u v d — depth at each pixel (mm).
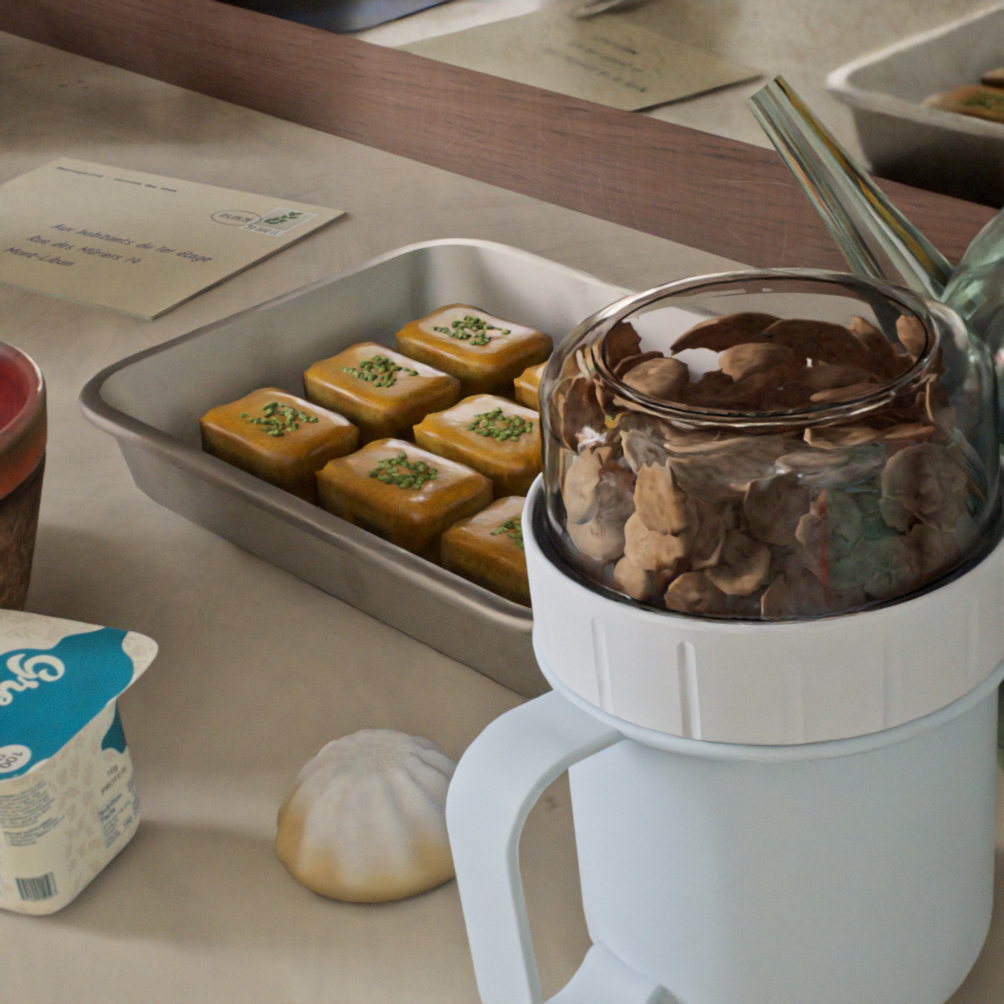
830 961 473
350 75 1026
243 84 1090
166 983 539
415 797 554
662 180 901
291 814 562
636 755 464
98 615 690
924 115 789
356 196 982
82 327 882
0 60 1196
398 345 793
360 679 648
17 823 545
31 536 636
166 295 898
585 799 488
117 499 755
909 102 792
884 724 445
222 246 939
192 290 901
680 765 457
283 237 942
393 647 661
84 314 893
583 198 939
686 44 861
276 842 565
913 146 797
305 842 556
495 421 723
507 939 463
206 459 696
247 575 704
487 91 960
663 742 451
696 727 447
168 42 1125
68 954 551
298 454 715
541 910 552
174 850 584
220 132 1069
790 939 470
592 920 506
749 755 445
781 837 459
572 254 907
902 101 794
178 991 536
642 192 912
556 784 596
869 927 471
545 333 812
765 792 454
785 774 452
